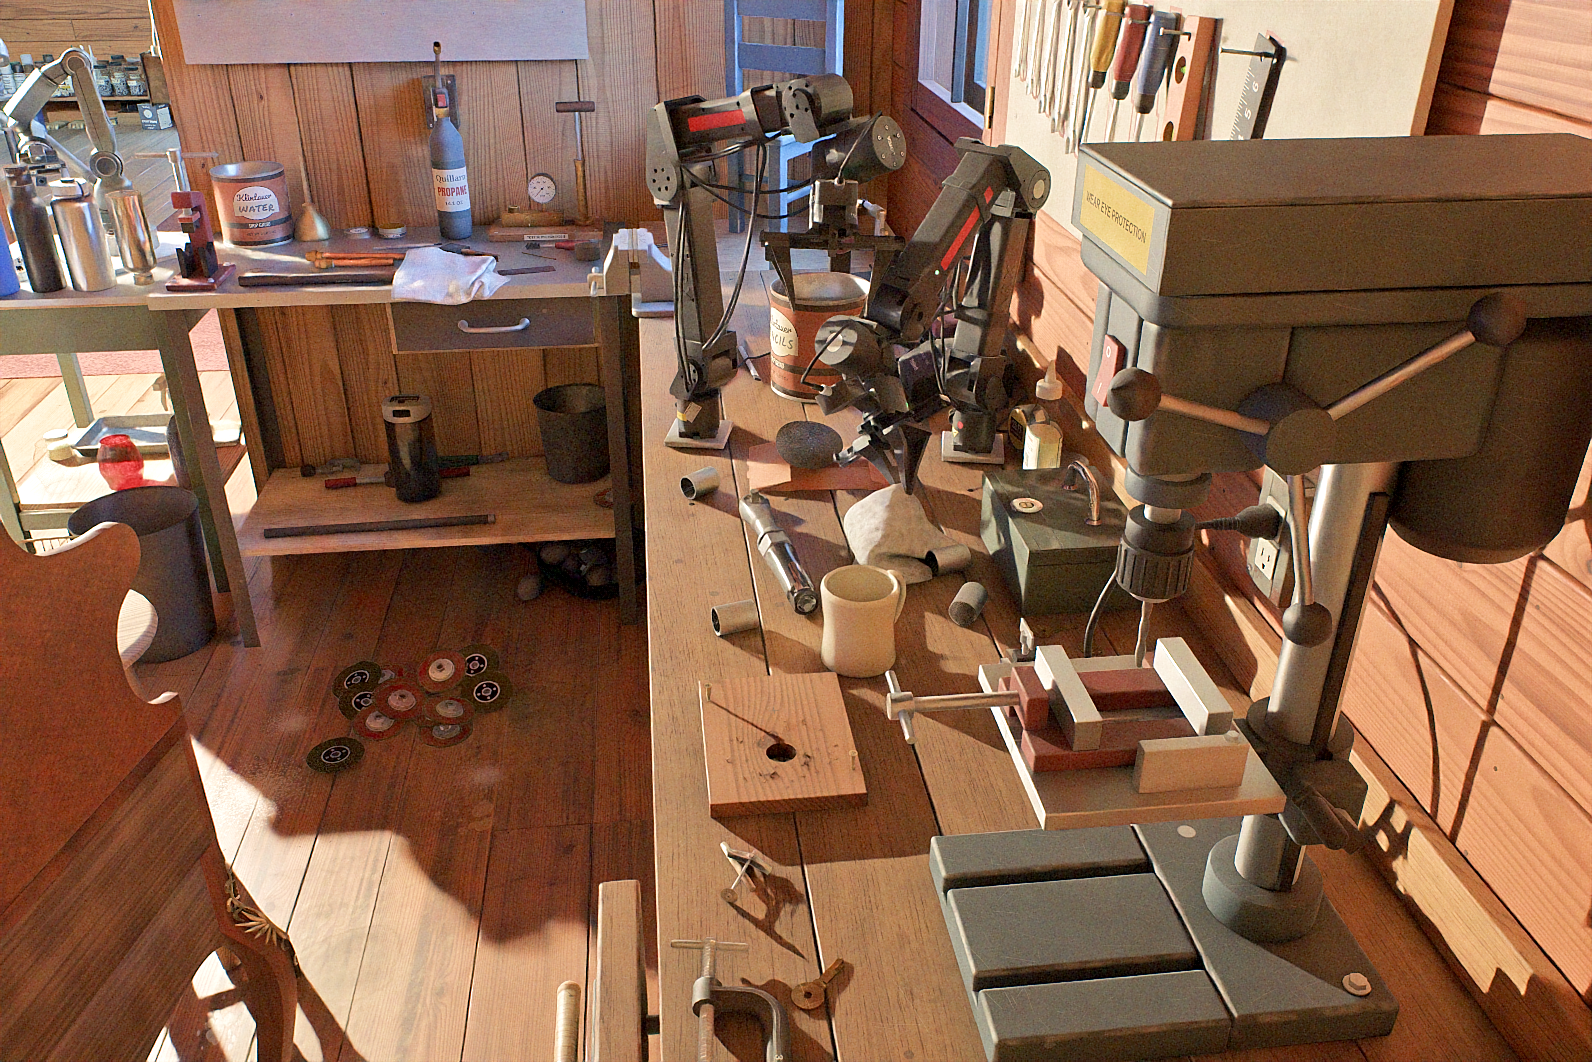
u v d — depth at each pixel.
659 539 1.568
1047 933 0.949
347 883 2.296
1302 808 0.809
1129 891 0.988
